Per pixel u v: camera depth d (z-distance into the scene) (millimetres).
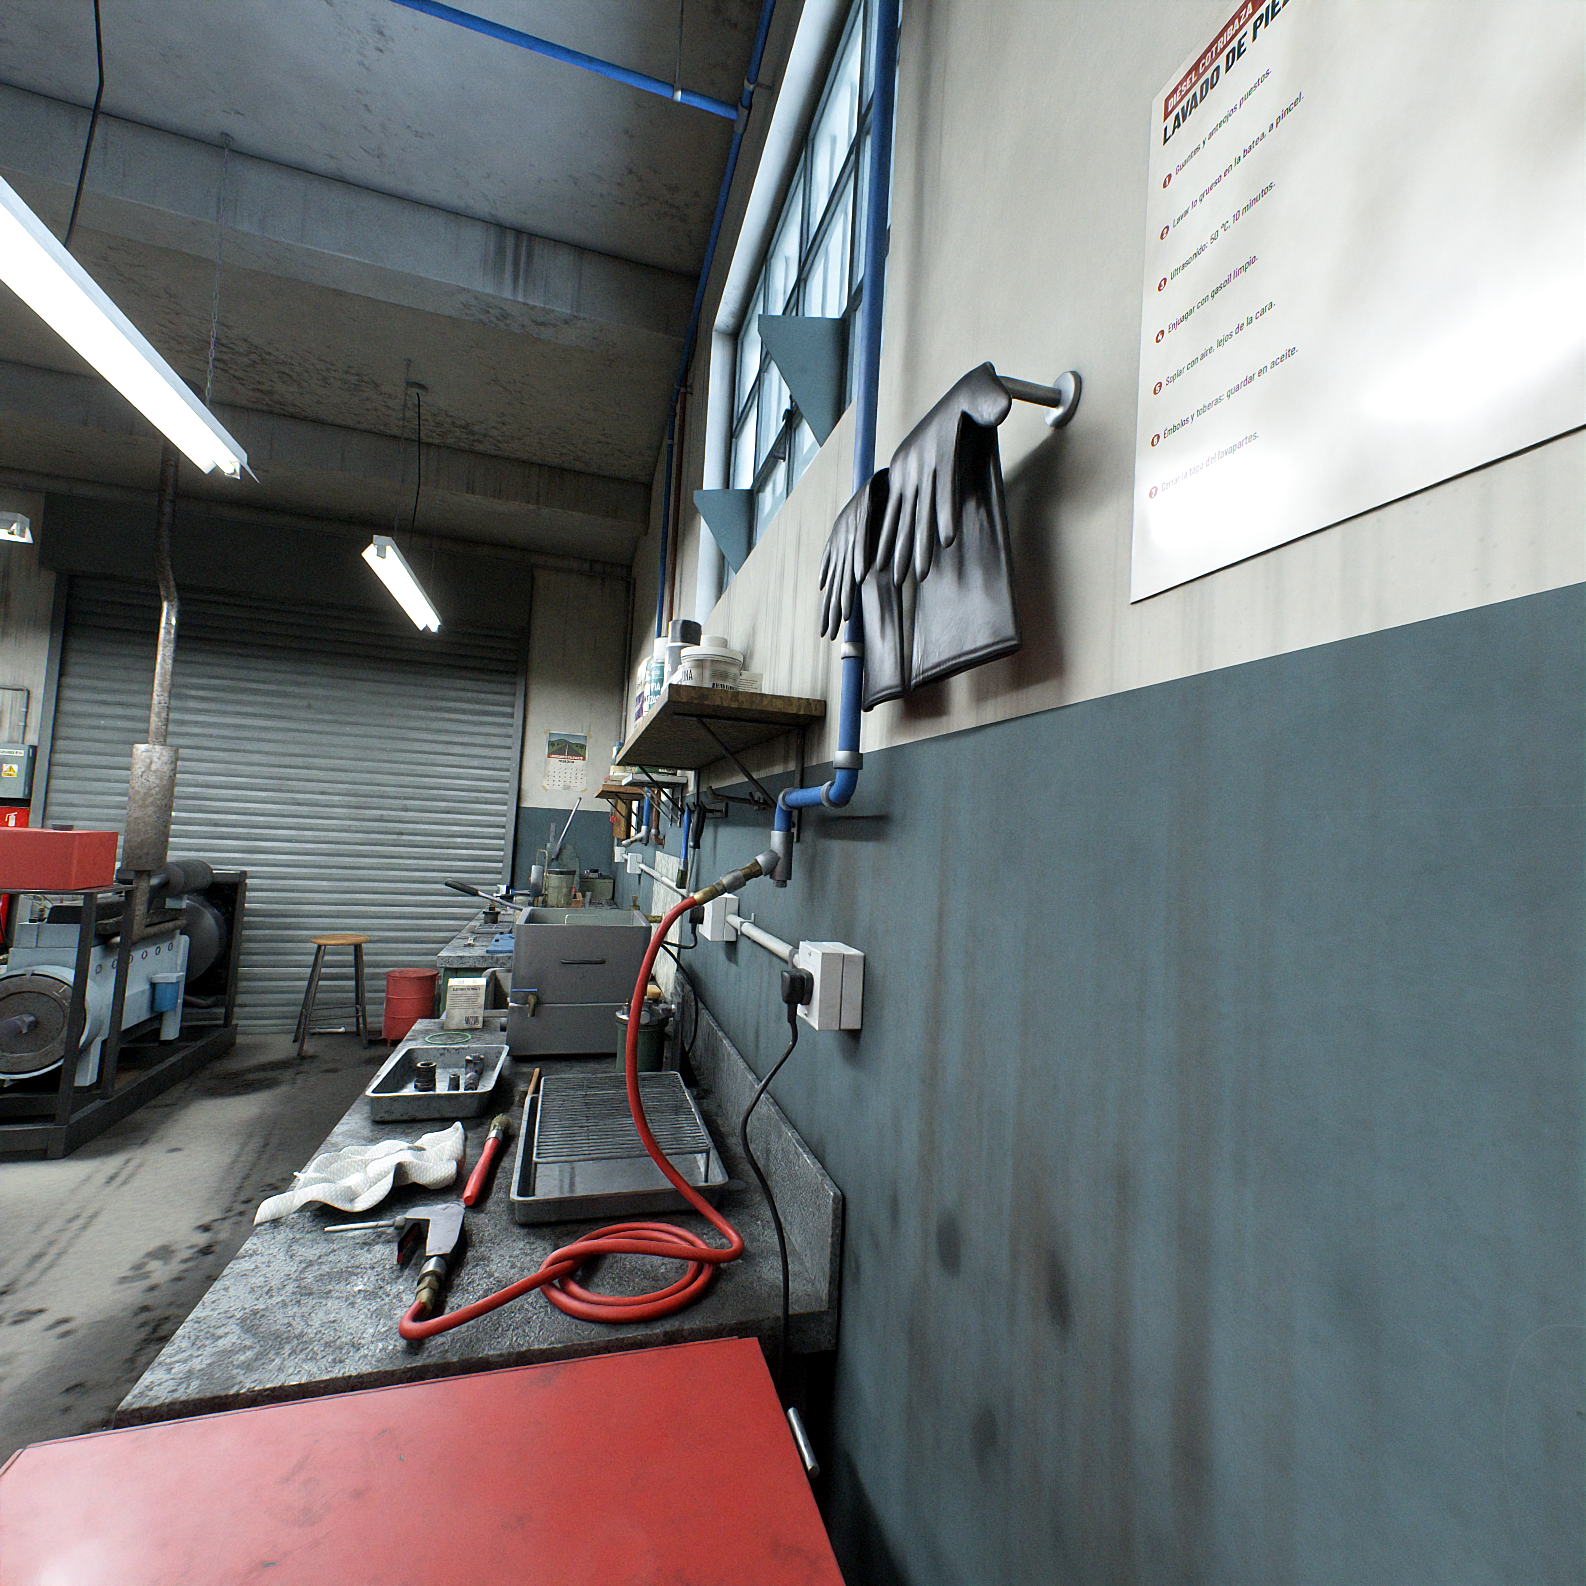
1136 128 484
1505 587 273
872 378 777
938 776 674
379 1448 595
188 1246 2452
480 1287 806
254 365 3340
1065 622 513
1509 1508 257
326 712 4947
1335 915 322
